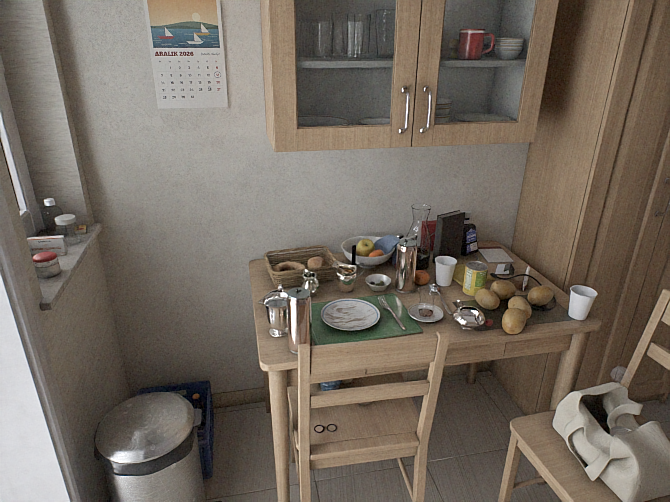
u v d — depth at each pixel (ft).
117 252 6.138
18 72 4.971
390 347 4.138
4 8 4.734
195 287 6.552
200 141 5.802
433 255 6.394
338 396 4.336
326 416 5.169
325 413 5.210
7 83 4.990
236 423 7.115
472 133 5.344
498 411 7.381
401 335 4.870
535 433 4.974
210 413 6.770
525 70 5.191
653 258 6.242
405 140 5.216
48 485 4.356
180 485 4.895
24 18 4.799
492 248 6.823
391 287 5.803
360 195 6.507
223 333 6.928
